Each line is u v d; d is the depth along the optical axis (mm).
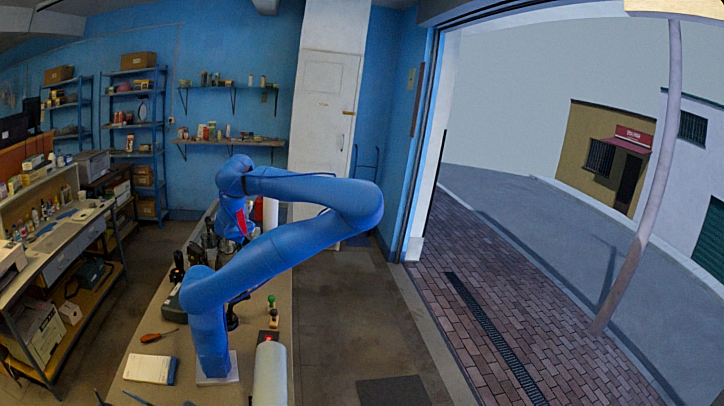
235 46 2883
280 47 2985
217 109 3152
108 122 2773
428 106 2683
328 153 2988
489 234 4495
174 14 2537
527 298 2925
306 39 2517
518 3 1270
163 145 3165
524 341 2285
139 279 2361
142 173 3043
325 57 2588
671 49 1199
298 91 2687
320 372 1867
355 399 1694
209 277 596
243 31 2824
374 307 2597
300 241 621
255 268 603
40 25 1369
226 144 3055
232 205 742
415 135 2808
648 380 1598
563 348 2176
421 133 2752
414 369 1973
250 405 669
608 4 1078
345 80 2712
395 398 1719
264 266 605
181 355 779
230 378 734
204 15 2637
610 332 2342
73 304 1471
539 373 1921
